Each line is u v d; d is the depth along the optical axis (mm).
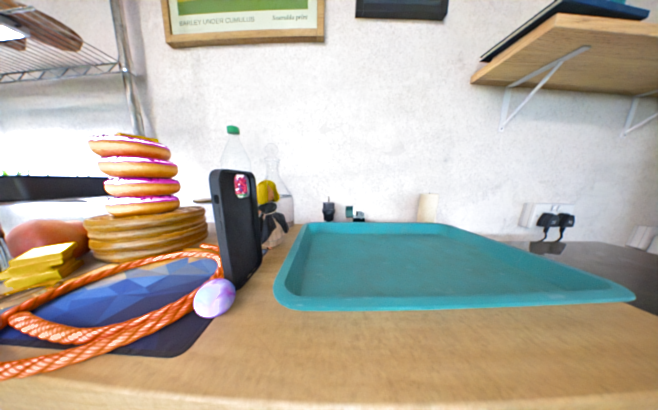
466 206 478
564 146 431
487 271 212
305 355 110
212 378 94
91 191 355
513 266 223
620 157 434
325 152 449
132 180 235
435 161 449
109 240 217
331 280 195
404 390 90
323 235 363
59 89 413
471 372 98
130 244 221
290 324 135
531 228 492
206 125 435
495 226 492
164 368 97
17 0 360
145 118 431
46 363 87
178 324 129
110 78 407
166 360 102
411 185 466
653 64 287
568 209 441
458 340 120
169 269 213
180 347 111
